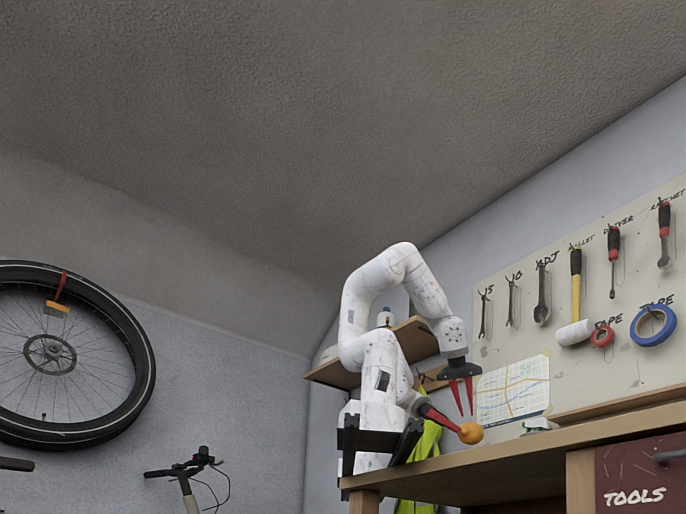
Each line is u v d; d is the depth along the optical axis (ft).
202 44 4.470
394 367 3.901
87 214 6.325
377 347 3.836
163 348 7.499
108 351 7.012
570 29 4.285
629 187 4.942
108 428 6.483
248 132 5.352
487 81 4.748
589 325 4.787
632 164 4.946
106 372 6.975
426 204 6.330
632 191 4.914
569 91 4.828
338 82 4.788
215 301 7.736
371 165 5.747
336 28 4.316
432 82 4.769
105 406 6.933
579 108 5.000
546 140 5.372
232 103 5.025
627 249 4.766
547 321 5.344
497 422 5.682
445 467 3.743
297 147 5.526
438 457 3.809
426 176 5.888
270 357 8.646
